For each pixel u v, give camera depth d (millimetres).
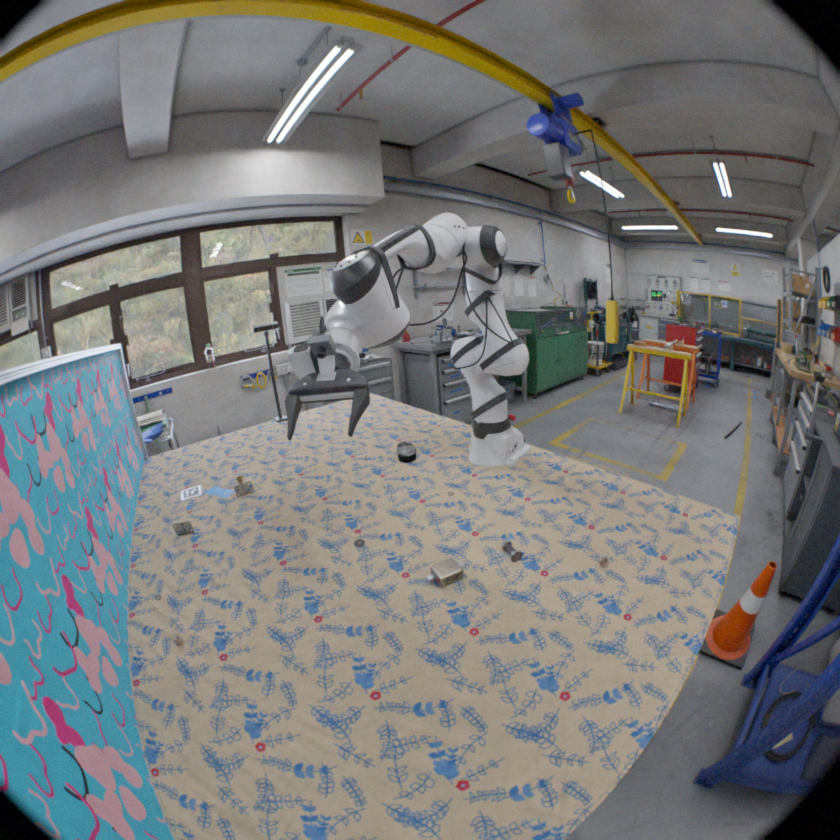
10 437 265
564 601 544
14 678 85
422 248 677
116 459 872
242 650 483
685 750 472
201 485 1097
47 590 250
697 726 538
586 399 4054
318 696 407
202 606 576
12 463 259
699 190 2701
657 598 483
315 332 613
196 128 1602
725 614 934
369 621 561
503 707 368
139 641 450
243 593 625
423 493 975
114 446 885
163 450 2459
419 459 1181
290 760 291
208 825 145
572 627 484
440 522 838
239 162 1900
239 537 815
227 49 972
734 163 1836
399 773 282
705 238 4913
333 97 1878
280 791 237
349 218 2982
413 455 1166
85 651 269
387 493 991
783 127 693
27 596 193
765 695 398
